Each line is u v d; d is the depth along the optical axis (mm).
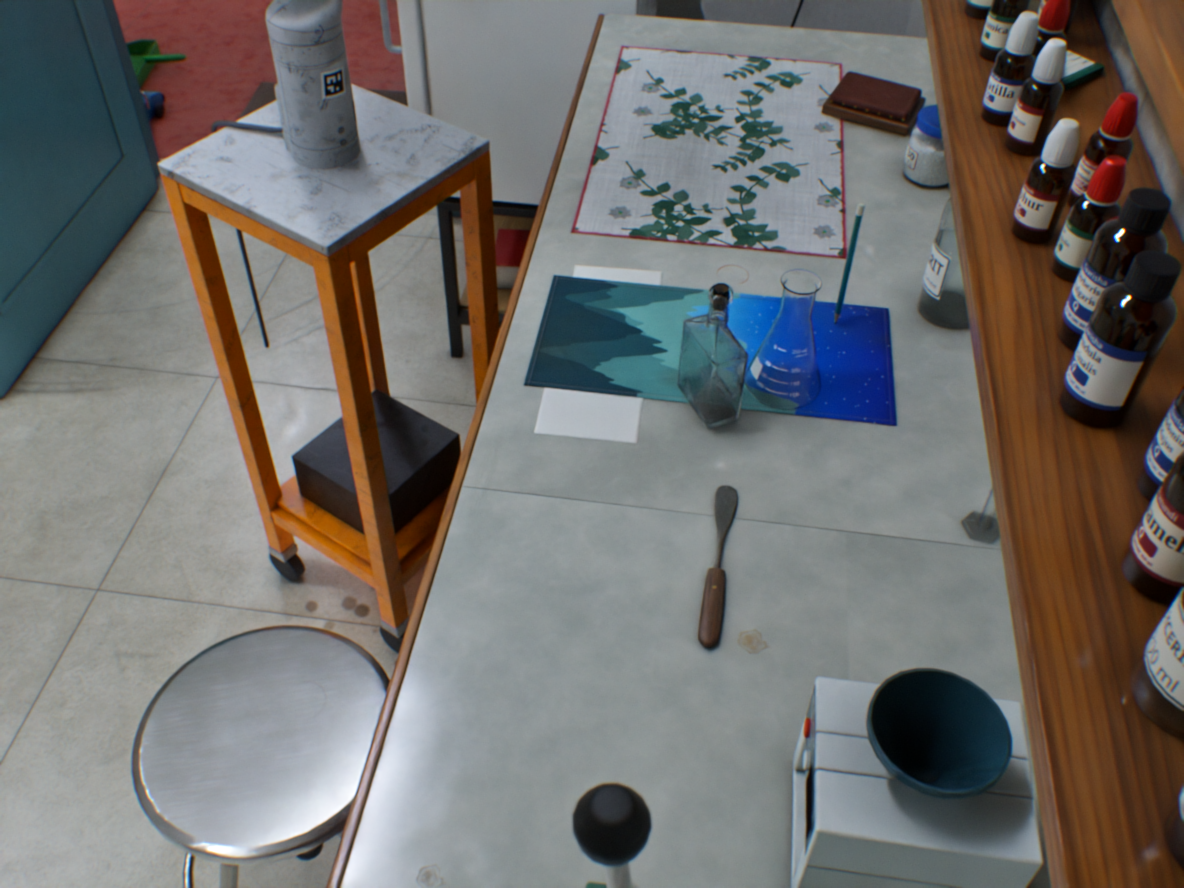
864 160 1594
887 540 1104
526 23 1997
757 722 960
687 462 1174
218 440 2392
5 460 2342
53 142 2540
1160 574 618
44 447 2370
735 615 1038
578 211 1492
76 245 2679
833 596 1055
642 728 955
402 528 1940
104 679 1977
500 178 2232
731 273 1404
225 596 2106
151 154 3045
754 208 1503
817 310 1352
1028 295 827
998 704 832
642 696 977
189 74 3507
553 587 1058
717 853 879
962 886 786
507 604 1043
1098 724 577
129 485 2298
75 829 1783
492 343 1803
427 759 931
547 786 916
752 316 1342
